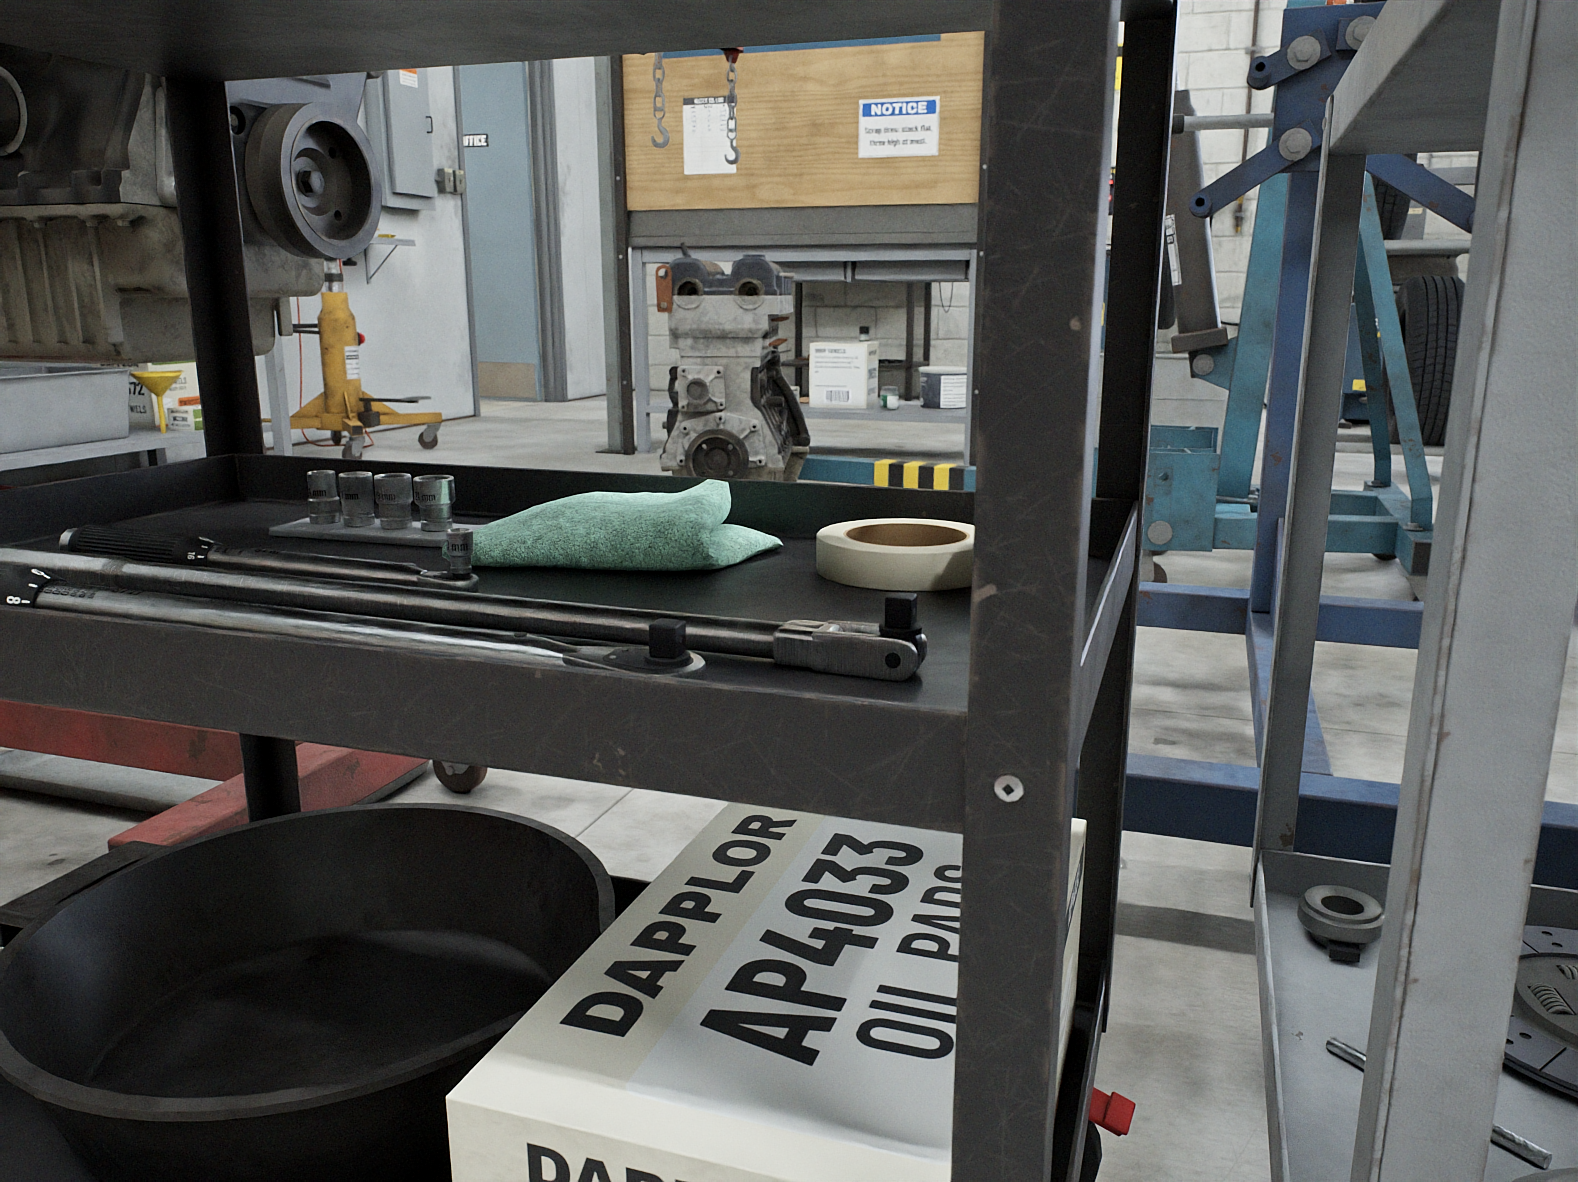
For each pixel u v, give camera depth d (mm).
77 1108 639
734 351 2883
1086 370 357
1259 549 1853
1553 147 316
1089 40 336
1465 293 356
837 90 4449
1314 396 973
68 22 753
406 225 5911
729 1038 593
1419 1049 381
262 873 967
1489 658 349
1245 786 1210
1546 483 334
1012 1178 427
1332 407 971
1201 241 2642
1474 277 345
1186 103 2602
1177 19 718
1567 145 315
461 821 997
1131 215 773
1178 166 2616
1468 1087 378
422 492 865
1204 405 4437
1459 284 4132
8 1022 730
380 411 5059
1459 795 360
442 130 6124
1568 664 2185
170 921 913
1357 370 6064
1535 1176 674
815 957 666
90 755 1437
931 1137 524
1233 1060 1051
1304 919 985
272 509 998
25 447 3529
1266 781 1055
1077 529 368
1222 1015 1117
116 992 861
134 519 944
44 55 1182
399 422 5084
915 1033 597
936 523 812
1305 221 1751
